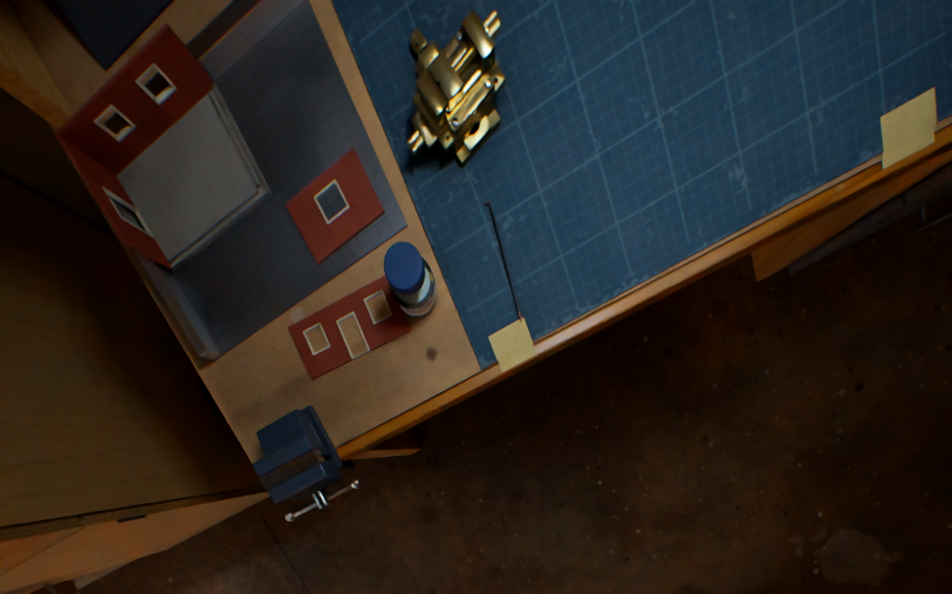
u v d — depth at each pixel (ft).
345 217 1.140
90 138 1.034
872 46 0.952
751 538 3.846
